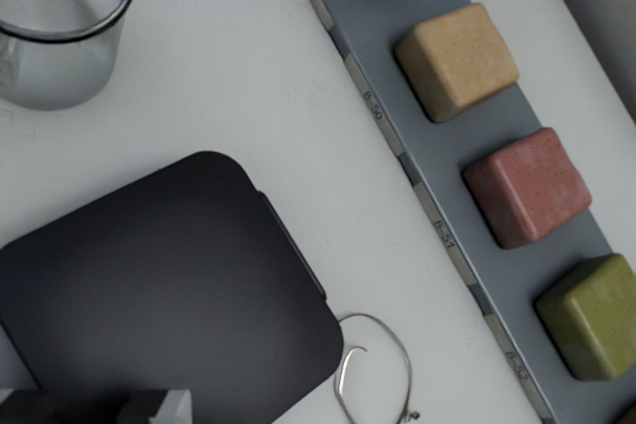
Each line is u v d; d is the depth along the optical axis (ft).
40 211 0.832
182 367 0.681
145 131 0.920
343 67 1.095
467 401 1.012
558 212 1.035
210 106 0.973
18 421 0.488
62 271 0.662
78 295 0.661
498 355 1.060
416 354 0.998
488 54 1.070
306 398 0.907
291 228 0.971
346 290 0.980
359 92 1.094
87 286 0.666
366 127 1.079
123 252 0.691
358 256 1.005
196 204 0.740
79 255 0.673
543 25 1.334
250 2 1.055
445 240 1.068
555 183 1.051
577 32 1.373
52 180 0.849
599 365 1.001
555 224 1.030
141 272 0.692
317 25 1.097
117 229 0.697
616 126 1.340
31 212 0.828
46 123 0.867
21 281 0.648
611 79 1.416
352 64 1.078
